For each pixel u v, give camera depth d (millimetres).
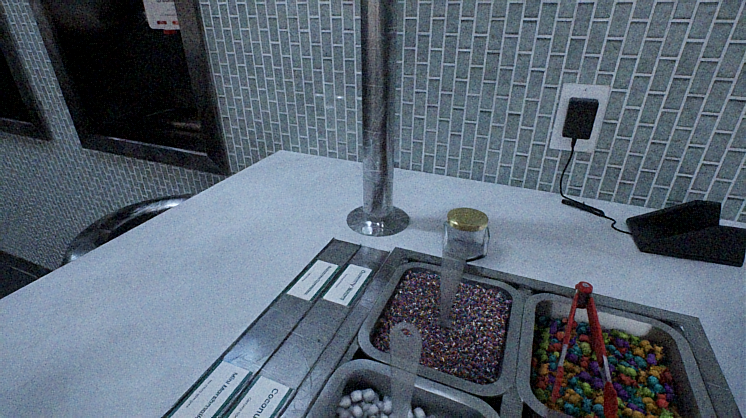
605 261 531
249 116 943
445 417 359
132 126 1292
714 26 541
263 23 820
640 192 670
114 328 426
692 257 529
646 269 514
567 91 644
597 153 670
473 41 673
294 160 875
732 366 378
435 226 615
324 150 898
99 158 1270
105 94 1240
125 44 1270
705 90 575
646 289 479
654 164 643
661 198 661
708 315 439
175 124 1263
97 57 1198
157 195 1232
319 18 767
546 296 469
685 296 467
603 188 691
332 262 530
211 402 343
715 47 551
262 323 430
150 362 385
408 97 762
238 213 656
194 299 467
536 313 465
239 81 911
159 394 354
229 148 1016
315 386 358
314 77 827
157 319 437
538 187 737
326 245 562
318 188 743
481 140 741
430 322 442
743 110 568
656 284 487
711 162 611
